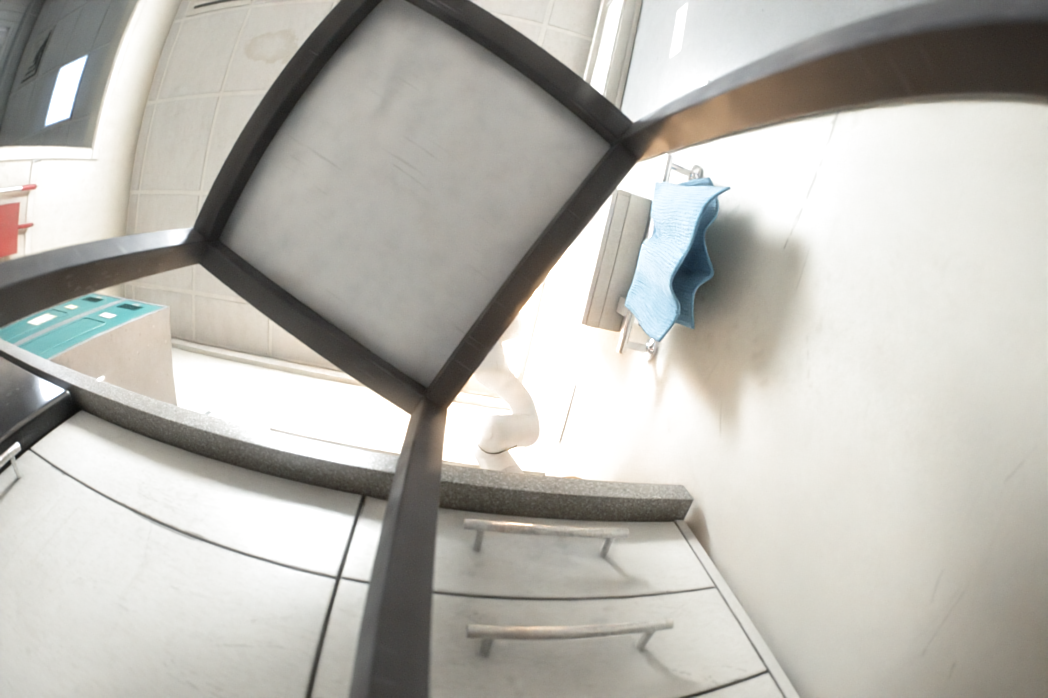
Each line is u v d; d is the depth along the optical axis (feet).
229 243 1.306
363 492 1.533
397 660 0.531
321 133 1.239
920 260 0.815
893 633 0.634
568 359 4.524
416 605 0.673
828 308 1.235
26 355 1.042
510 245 1.494
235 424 1.467
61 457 0.852
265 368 6.176
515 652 0.994
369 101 1.230
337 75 1.168
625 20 4.191
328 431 5.004
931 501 0.679
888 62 0.285
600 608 1.223
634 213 2.922
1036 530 0.285
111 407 1.220
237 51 4.561
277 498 1.325
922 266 0.808
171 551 0.865
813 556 1.077
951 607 0.477
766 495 1.406
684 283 2.006
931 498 0.682
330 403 5.729
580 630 0.973
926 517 0.681
